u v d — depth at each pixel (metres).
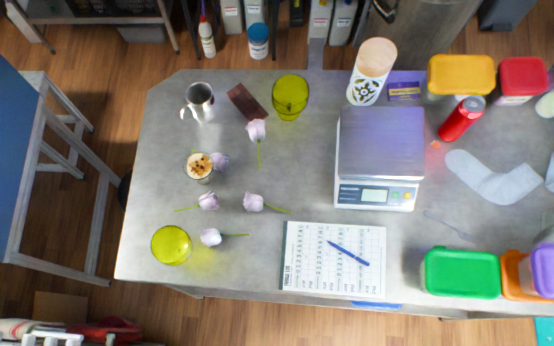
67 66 2.168
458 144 0.861
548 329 1.556
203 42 1.965
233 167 0.909
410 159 0.779
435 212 0.830
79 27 2.227
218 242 0.838
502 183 0.825
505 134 0.854
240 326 1.709
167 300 1.775
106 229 1.896
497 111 0.869
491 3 1.802
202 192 0.902
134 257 0.882
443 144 0.865
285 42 2.044
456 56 0.836
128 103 2.062
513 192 0.819
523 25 1.913
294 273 0.826
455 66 0.834
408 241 0.821
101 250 1.872
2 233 1.068
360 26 1.834
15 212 1.123
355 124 0.811
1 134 1.047
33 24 1.990
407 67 1.531
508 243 0.797
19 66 2.207
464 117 0.762
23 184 1.153
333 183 0.871
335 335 1.654
